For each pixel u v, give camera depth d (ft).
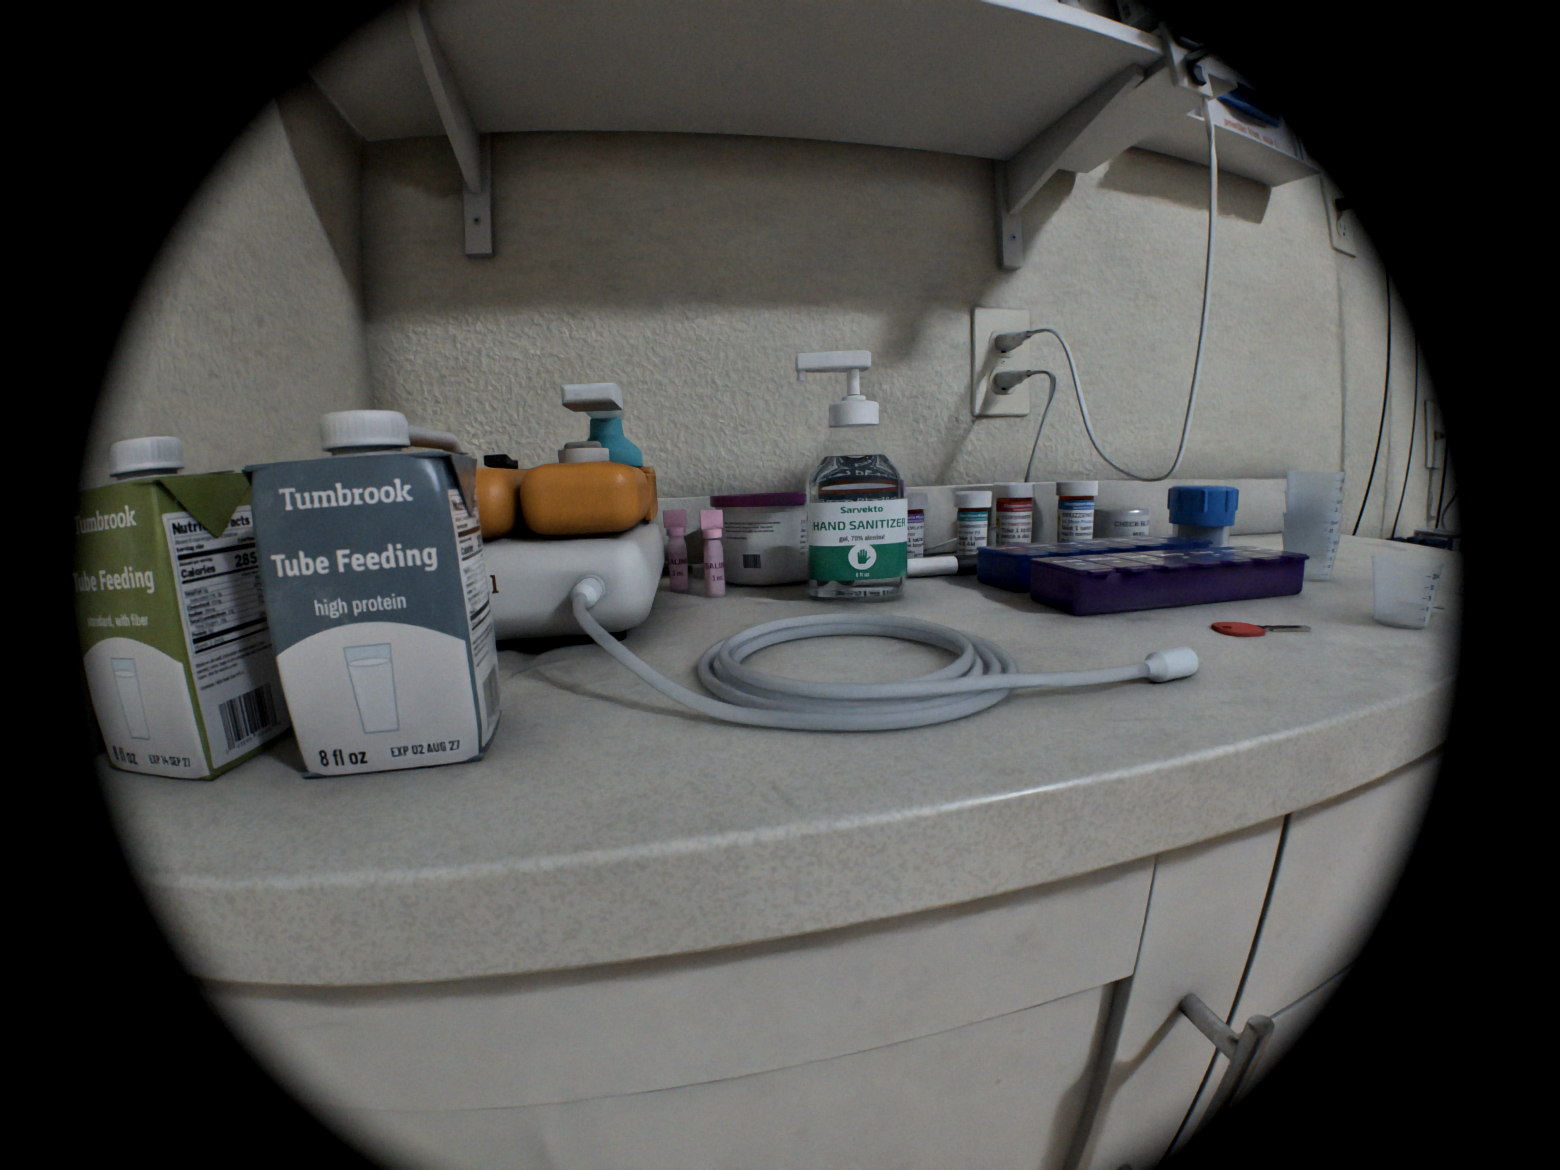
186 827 0.478
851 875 0.512
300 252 1.305
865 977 0.621
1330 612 1.065
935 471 2.130
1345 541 2.050
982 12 1.200
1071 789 0.544
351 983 0.444
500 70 1.348
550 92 1.473
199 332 0.949
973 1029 0.702
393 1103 0.544
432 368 1.763
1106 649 0.928
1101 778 0.551
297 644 0.560
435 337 1.749
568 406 1.177
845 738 0.659
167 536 0.529
